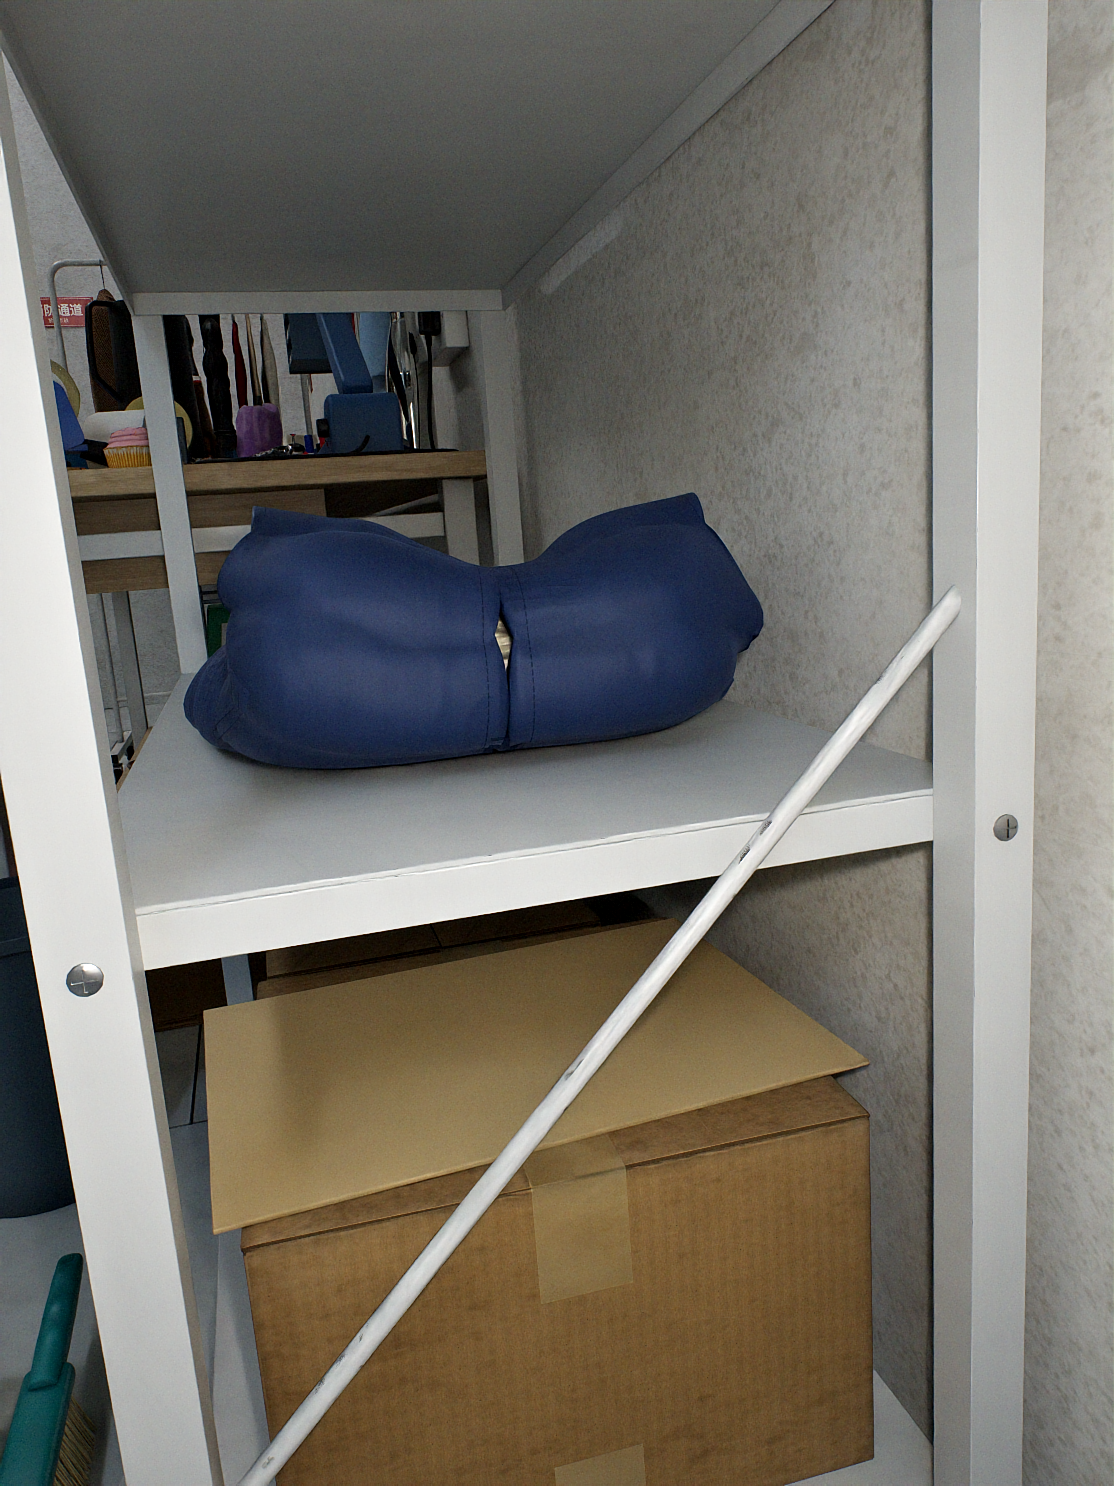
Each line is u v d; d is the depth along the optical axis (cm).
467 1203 43.4
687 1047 63.8
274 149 73.6
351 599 52.4
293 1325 50.0
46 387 34.3
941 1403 53.9
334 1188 52.3
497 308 120.5
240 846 46.8
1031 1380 54.7
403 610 52.9
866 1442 59.8
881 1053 65.1
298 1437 42.7
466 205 89.0
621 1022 43.7
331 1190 52.1
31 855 35.3
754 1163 54.7
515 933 89.6
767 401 69.1
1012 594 44.2
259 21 55.7
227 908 40.4
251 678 52.0
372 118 69.5
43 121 61.0
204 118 67.6
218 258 99.7
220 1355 71.6
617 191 83.2
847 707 64.1
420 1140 56.0
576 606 55.2
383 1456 52.4
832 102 58.0
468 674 53.5
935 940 49.5
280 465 124.8
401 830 47.5
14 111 435.5
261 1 53.7
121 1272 38.5
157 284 107.5
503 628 58.7
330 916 41.6
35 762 34.9
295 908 41.1
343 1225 49.9
